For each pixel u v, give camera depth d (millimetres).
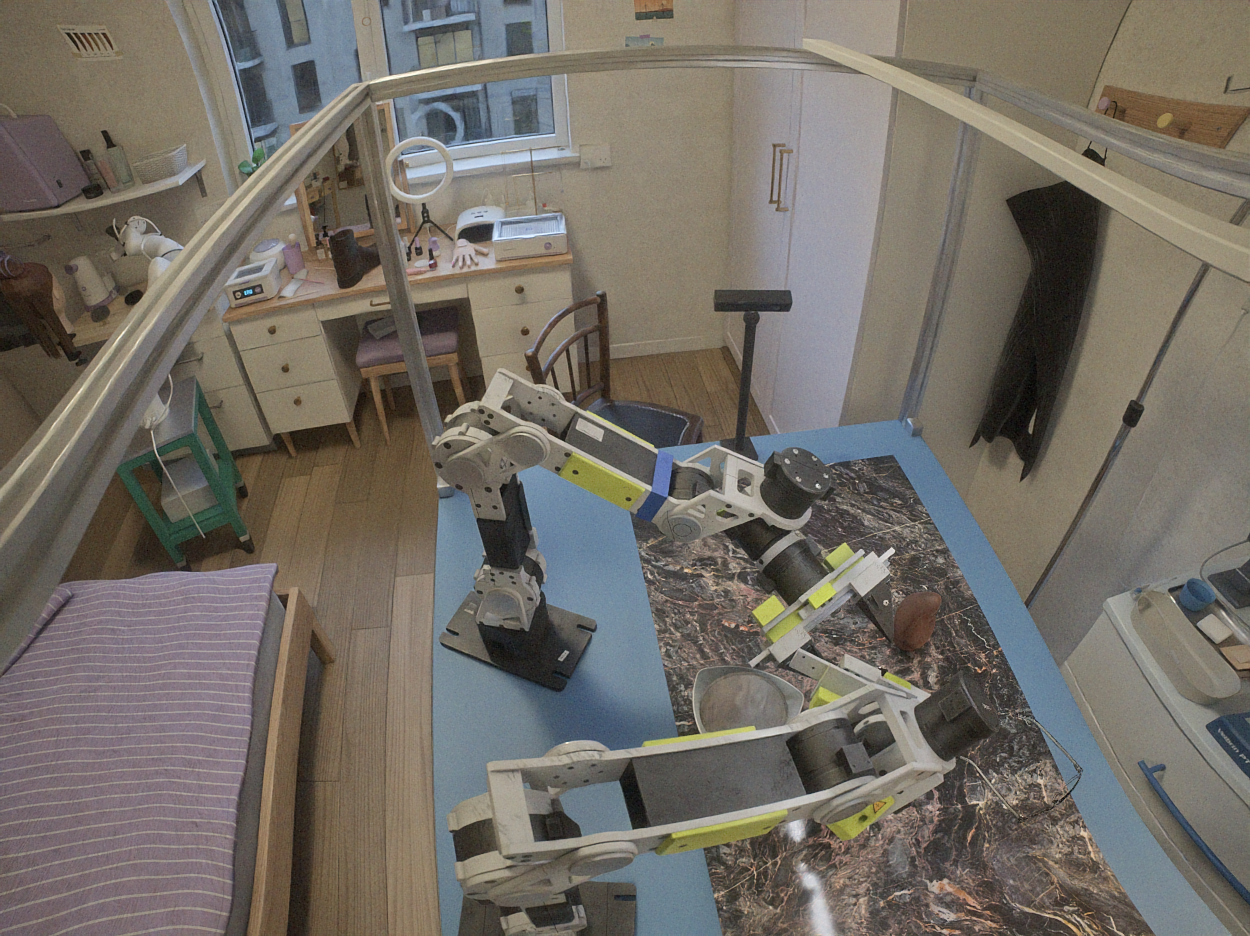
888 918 659
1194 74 1052
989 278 1628
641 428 1995
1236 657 898
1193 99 1058
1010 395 1756
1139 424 1346
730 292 1053
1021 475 1815
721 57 802
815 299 1965
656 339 3074
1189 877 862
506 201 2519
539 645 977
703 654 968
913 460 1255
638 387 2933
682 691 924
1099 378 1477
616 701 918
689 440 1953
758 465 738
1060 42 1182
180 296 309
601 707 912
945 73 834
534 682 941
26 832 1071
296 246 2254
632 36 2131
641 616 1023
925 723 473
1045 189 1336
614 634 1001
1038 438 1713
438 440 722
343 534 2352
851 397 1848
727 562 1092
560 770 407
